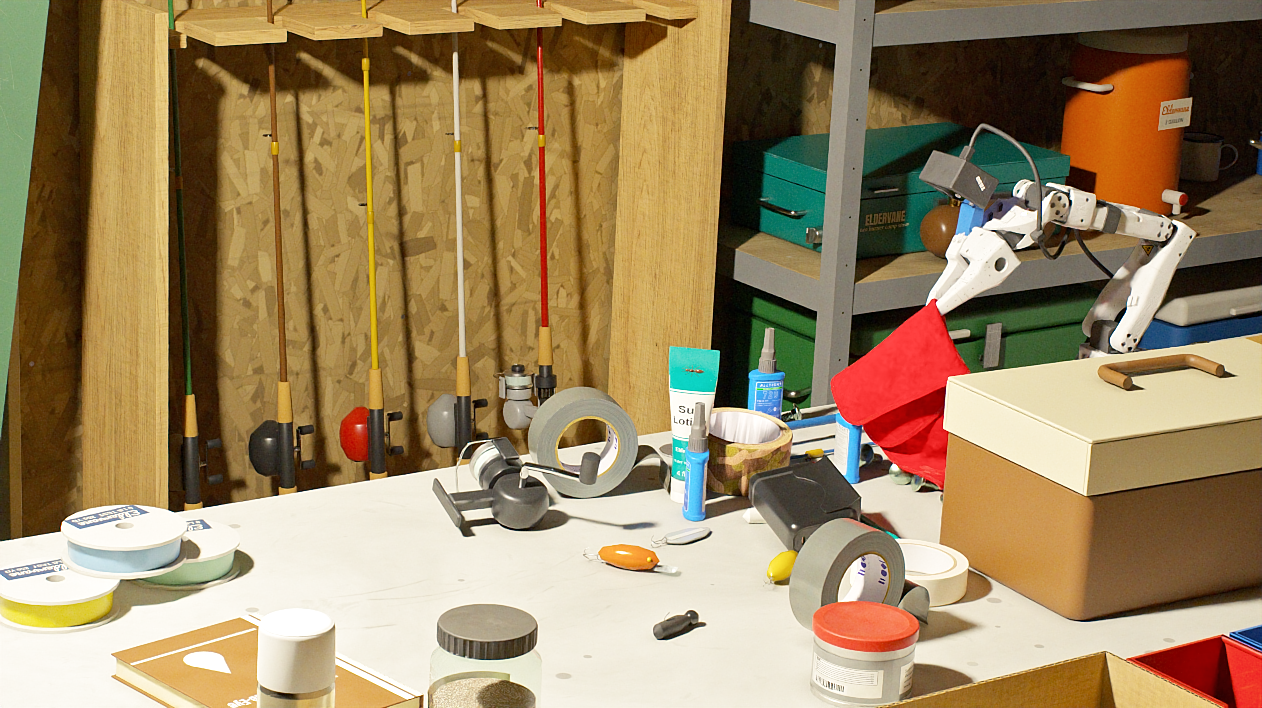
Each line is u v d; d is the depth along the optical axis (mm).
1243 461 2324
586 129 4310
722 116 4120
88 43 3723
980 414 2351
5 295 3399
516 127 4231
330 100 4025
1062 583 2276
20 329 3830
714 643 2190
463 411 4081
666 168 4236
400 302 4190
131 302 3708
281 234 3862
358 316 4152
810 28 4053
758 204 4393
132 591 2237
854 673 2064
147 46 3563
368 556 2345
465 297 4259
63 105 3779
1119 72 4543
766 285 4222
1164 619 2293
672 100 4200
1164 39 4539
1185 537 2312
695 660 2153
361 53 4035
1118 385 2371
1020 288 4309
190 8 3853
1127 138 4569
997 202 2610
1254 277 4828
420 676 2094
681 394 2503
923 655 2187
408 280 4188
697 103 4146
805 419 2713
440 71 4123
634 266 4344
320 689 1791
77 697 2023
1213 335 4703
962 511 2388
